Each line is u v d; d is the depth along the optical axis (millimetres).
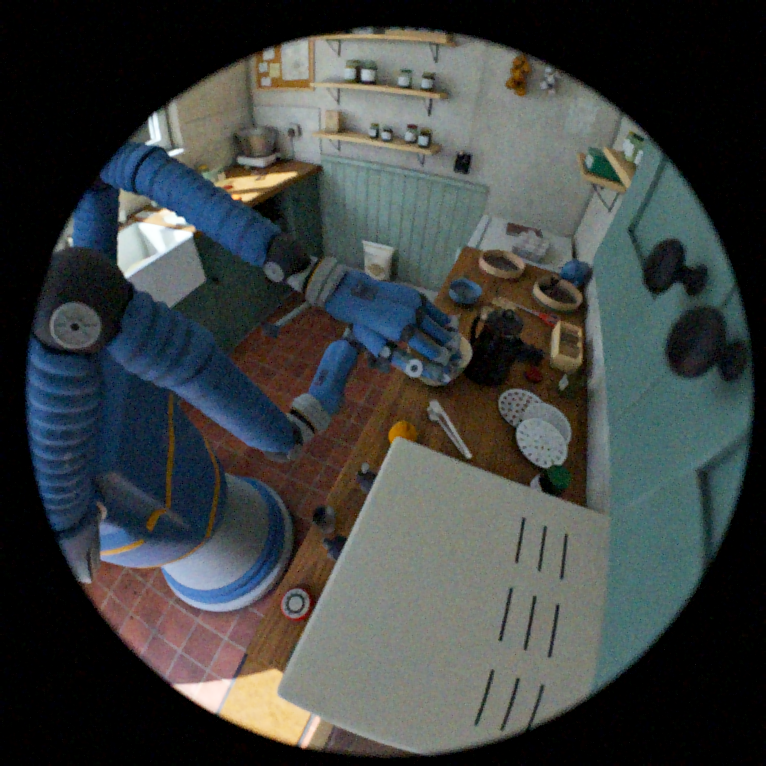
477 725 261
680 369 120
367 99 1773
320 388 643
